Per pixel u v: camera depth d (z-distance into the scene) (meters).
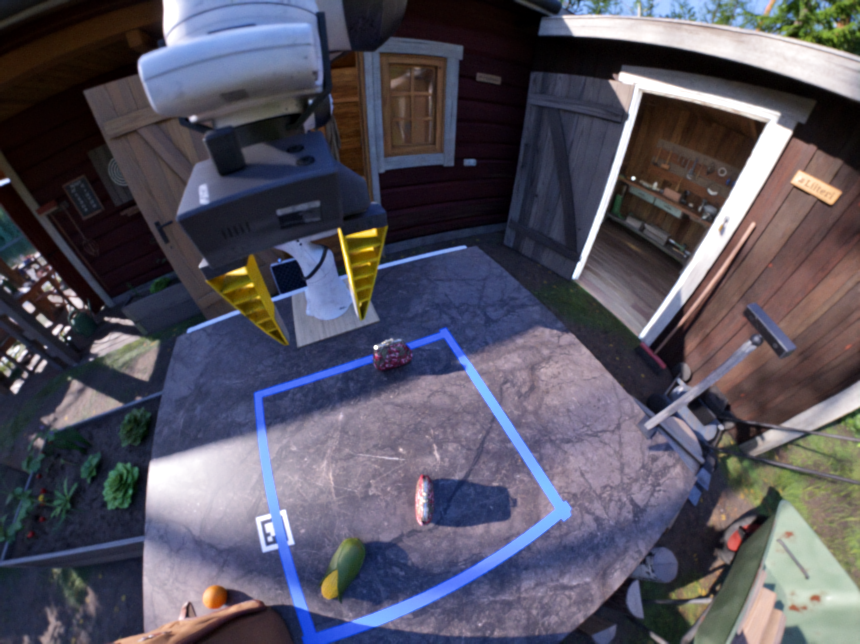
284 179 0.076
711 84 0.683
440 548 0.414
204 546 0.348
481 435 0.600
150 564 0.281
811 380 0.620
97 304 2.046
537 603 0.316
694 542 0.747
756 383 0.957
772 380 0.848
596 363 0.745
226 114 0.087
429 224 2.689
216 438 0.543
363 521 0.450
